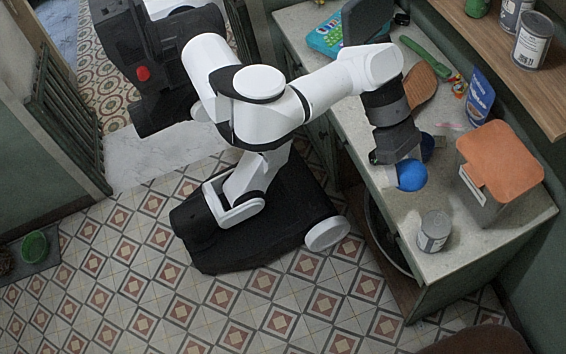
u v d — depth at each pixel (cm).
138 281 196.3
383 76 74.1
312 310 178.2
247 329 177.9
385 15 136.7
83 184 207.3
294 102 66.1
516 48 74.9
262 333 176.1
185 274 194.9
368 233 184.6
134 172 229.3
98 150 223.9
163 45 78.4
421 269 104.4
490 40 82.0
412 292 168.2
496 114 123.2
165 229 208.5
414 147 90.9
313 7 161.3
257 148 70.6
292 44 151.7
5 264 210.9
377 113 81.2
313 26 155.2
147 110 117.6
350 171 184.9
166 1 85.9
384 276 173.9
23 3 209.5
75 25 321.2
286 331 175.1
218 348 175.1
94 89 271.2
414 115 128.2
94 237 212.3
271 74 64.9
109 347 180.6
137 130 119.4
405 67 138.6
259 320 179.2
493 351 142.3
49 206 209.7
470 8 84.3
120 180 228.1
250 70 65.3
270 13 166.1
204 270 183.4
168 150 233.1
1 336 188.7
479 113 116.2
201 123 239.0
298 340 172.4
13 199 193.8
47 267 205.8
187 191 217.7
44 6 356.9
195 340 178.2
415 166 88.1
